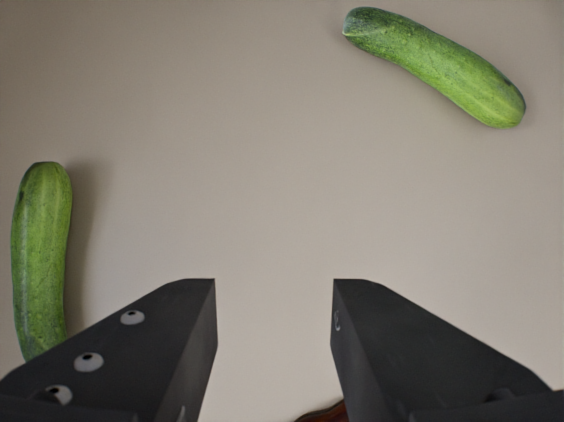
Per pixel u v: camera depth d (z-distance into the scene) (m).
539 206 0.285
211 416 0.262
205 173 0.282
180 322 0.085
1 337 0.263
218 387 0.265
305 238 0.278
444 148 0.288
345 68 0.294
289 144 0.286
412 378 0.063
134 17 0.296
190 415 0.076
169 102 0.288
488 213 0.283
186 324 0.084
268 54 0.294
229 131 0.286
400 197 0.283
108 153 0.282
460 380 0.061
